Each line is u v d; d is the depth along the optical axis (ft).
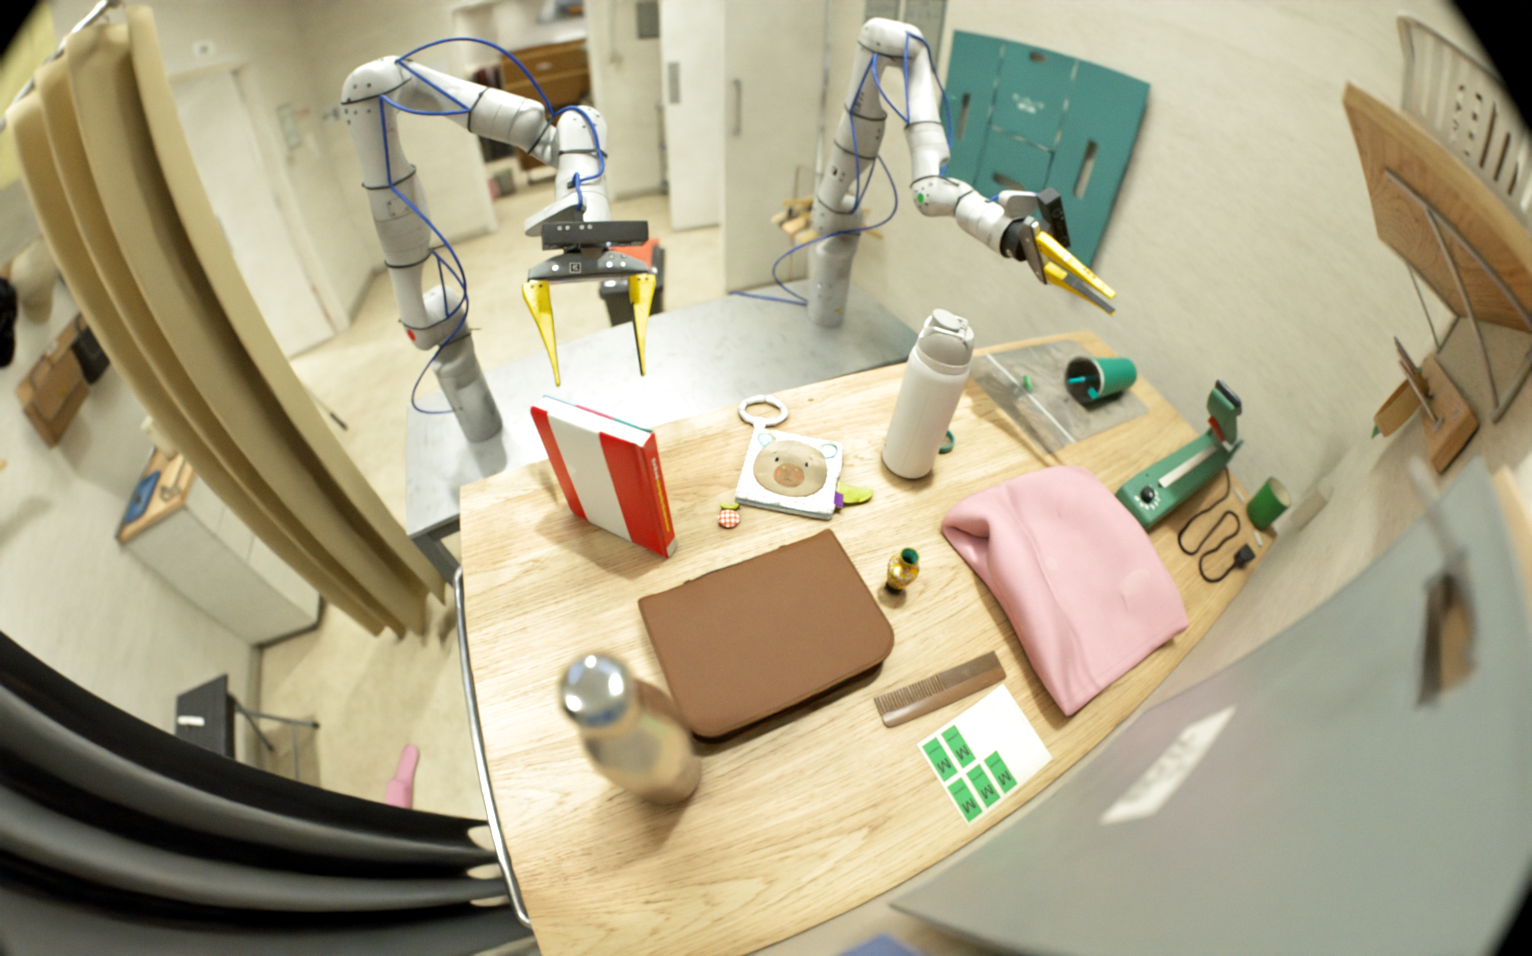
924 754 1.606
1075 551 2.056
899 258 6.438
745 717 1.555
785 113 6.311
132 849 0.364
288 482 2.510
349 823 1.865
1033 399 2.826
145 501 2.318
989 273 4.997
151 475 2.516
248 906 0.671
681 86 7.888
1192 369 3.035
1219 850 0.257
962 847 1.406
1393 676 0.177
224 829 0.766
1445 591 0.172
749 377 3.472
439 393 3.421
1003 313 5.042
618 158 11.275
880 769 1.582
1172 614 1.756
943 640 1.881
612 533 2.173
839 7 4.839
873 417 2.653
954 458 2.485
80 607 1.472
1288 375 2.146
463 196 10.217
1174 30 1.605
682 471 2.395
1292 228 1.657
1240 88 1.437
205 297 1.585
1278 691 0.426
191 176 1.116
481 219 10.956
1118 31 2.056
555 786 1.518
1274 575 1.492
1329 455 1.931
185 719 2.258
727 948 1.206
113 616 1.894
